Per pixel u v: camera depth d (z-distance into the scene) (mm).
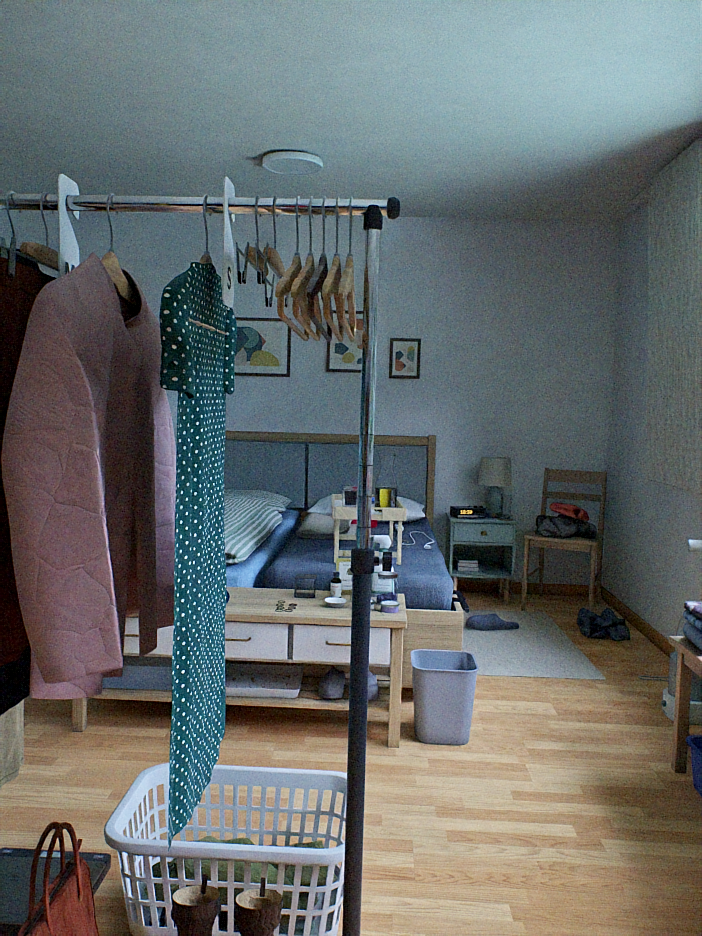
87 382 1053
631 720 3171
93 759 2691
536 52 2786
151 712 3110
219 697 1497
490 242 5184
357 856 1334
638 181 4280
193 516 1264
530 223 5162
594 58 2821
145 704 3190
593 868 2132
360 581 1300
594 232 5144
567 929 1878
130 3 2527
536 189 4483
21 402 1044
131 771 2611
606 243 5144
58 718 3028
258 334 5288
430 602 3261
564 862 2156
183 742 1233
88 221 5318
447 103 3267
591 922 1907
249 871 1727
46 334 1048
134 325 1354
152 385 1442
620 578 4895
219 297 1367
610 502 5160
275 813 2061
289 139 3760
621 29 2606
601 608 4987
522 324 5209
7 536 1195
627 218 4995
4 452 1045
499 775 2657
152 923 1764
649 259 4150
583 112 3325
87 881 1489
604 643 4226
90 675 1176
